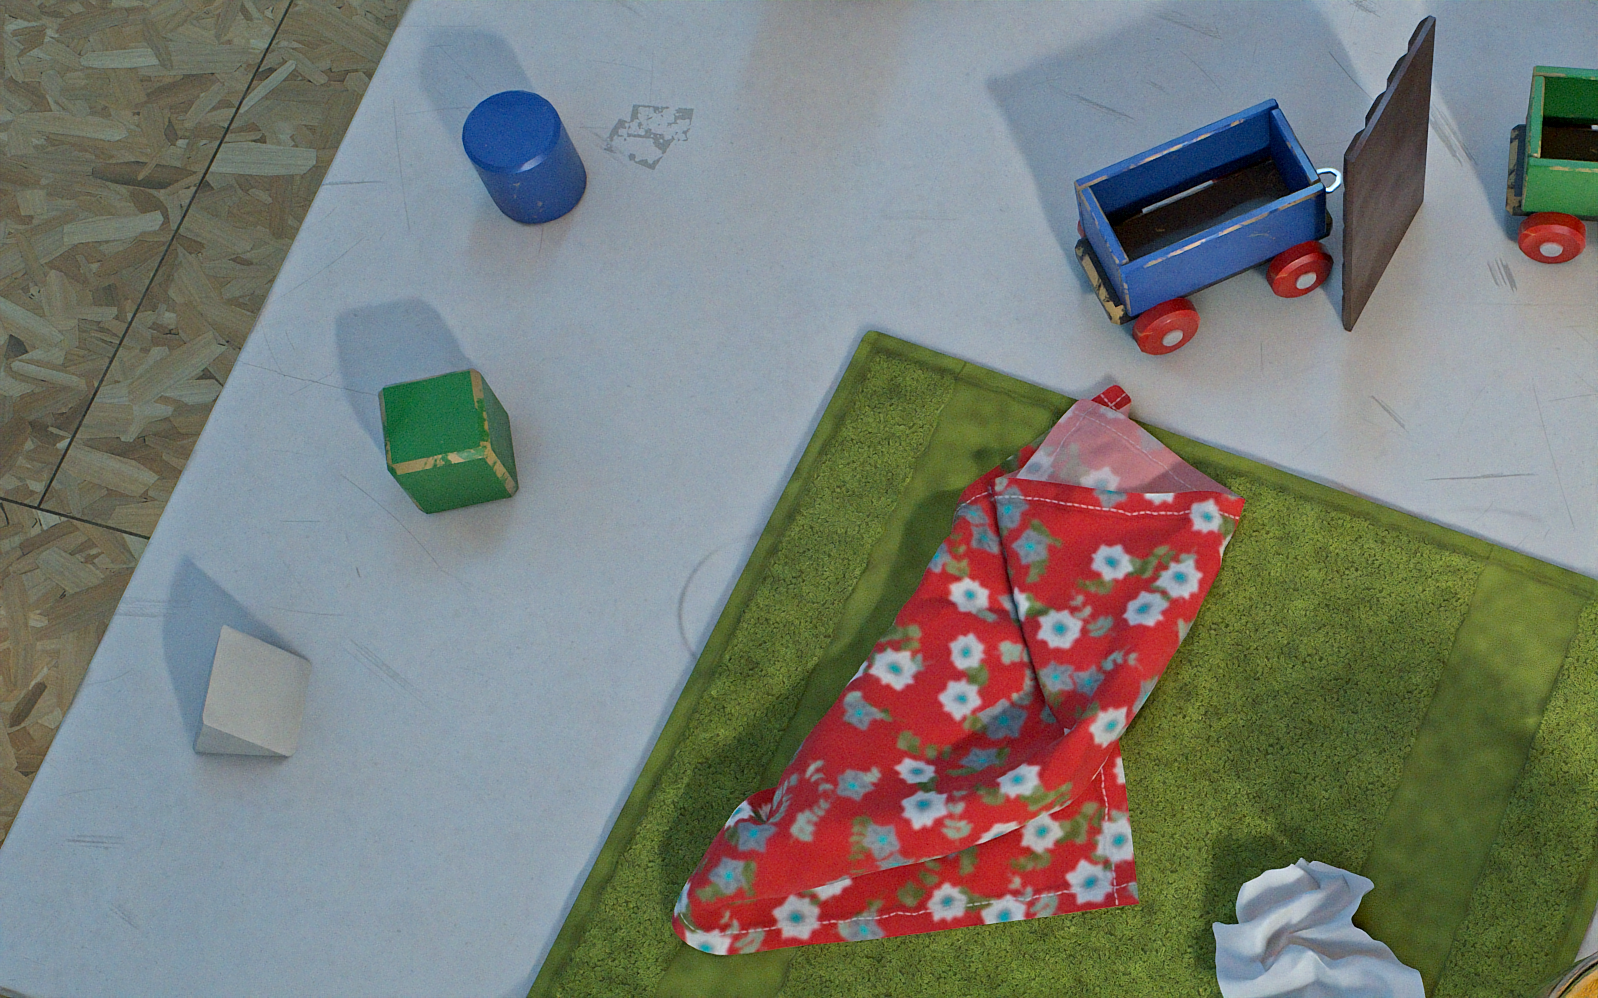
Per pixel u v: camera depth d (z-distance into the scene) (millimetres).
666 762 924
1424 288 995
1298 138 1018
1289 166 962
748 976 897
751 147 1016
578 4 1039
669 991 895
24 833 918
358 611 948
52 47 1694
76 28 1699
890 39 1033
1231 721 929
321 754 929
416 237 1002
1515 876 909
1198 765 924
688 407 977
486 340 987
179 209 1652
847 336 987
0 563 1567
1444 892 907
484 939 905
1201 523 940
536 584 952
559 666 941
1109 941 902
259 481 966
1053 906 905
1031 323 989
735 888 883
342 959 903
